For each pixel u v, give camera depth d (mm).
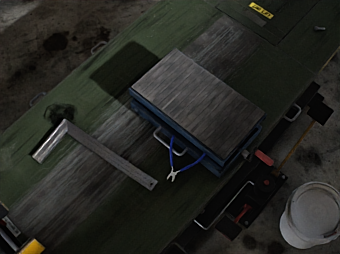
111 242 1315
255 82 1594
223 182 1411
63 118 1516
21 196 1379
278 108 1543
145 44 1671
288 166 2033
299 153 2065
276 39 1693
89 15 2464
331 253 1835
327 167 2031
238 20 1736
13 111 2161
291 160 2048
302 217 1692
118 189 1396
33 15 2468
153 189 1398
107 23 2434
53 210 1359
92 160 1442
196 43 1675
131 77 1598
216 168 1390
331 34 1714
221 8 1766
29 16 2465
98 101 1550
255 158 1984
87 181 1407
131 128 1499
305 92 2156
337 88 2246
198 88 1419
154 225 1342
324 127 2133
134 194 1389
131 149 1462
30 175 1414
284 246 1853
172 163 1414
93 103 1546
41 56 2325
